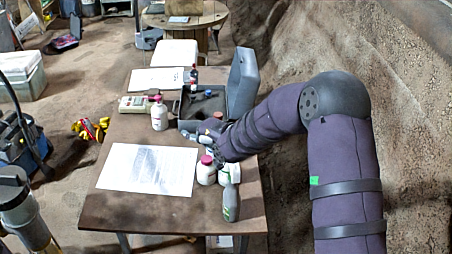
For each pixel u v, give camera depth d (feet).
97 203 3.449
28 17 12.201
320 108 1.335
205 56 7.151
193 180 3.806
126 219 3.319
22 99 9.081
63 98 9.358
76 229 5.910
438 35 3.224
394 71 4.351
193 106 4.712
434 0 4.001
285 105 1.608
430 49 3.486
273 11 11.113
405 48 4.020
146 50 11.875
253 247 5.888
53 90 9.694
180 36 8.656
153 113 4.299
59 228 5.876
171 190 3.668
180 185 3.733
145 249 4.774
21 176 1.820
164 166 3.952
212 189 3.713
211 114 4.601
